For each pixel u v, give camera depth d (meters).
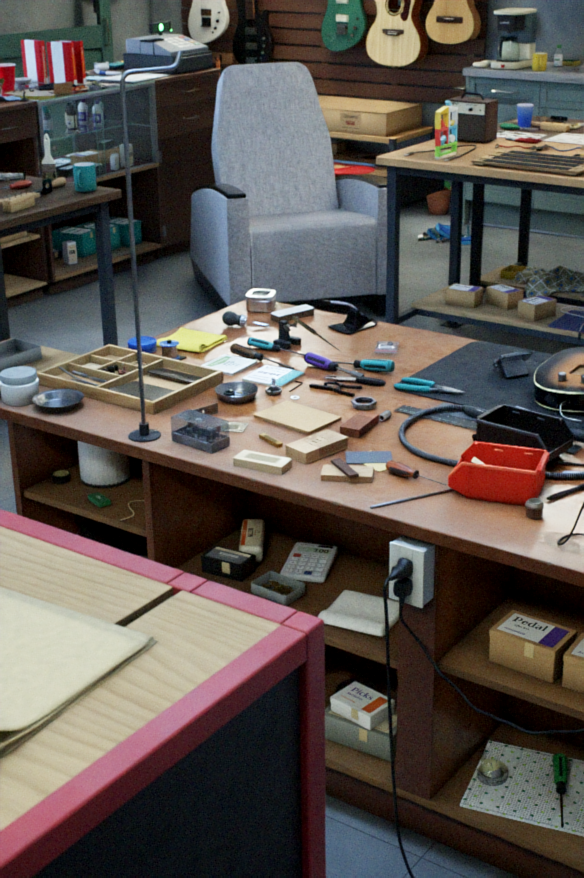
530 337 5.783
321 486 2.542
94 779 1.000
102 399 2.983
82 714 1.081
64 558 1.337
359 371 3.149
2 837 0.939
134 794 1.025
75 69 6.560
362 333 3.420
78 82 6.633
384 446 2.720
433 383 3.020
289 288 5.929
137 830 1.054
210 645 1.177
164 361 3.172
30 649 1.164
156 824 1.075
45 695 1.094
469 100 5.434
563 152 5.246
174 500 2.884
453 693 2.610
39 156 6.200
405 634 2.521
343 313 6.154
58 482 3.100
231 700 1.112
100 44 8.483
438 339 3.365
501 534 2.341
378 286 6.034
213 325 3.502
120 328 5.990
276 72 6.396
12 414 2.944
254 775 1.188
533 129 5.687
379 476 2.581
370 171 7.245
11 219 4.309
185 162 7.060
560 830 2.537
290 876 1.286
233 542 3.051
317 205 6.414
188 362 3.228
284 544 3.038
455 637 2.560
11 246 6.484
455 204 5.740
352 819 2.792
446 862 2.665
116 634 1.184
